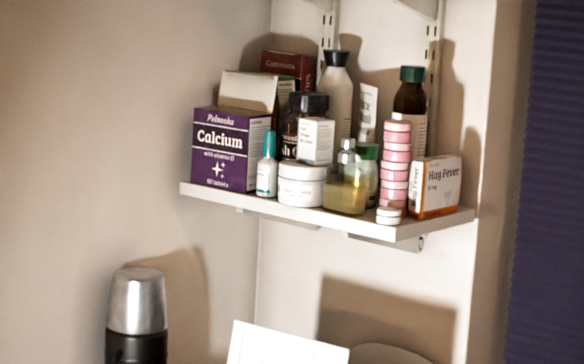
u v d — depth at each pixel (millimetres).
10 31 1494
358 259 1817
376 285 1802
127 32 1646
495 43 1650
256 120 1673
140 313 1635
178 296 1806
